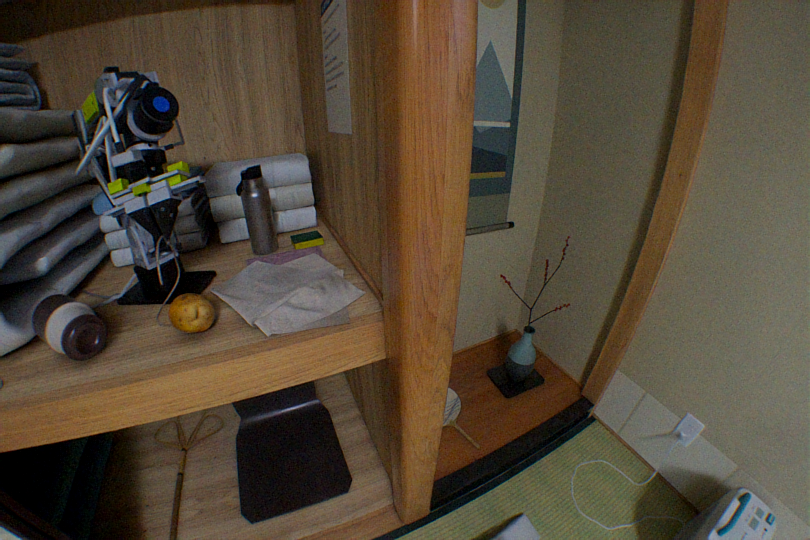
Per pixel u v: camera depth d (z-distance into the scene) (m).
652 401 0.902
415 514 0.824
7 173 0.397
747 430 0.598
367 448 1.091
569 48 0.899
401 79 0.287
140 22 0.672
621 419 1.034
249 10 0.796
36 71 0.581
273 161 0.825
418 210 0.355
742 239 0.582
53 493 0.585
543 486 0.927
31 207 0.507
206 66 0.827
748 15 0.407
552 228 1.213
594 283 1.074
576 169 1.035
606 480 0.909
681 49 0.584
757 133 0.489
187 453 1.015
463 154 0.345
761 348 0.564
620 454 0.988
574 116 0.977
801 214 0.439
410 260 0.387
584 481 0.920
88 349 0.409
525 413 1.116
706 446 0.716
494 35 0.812
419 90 0.290
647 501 0.810
